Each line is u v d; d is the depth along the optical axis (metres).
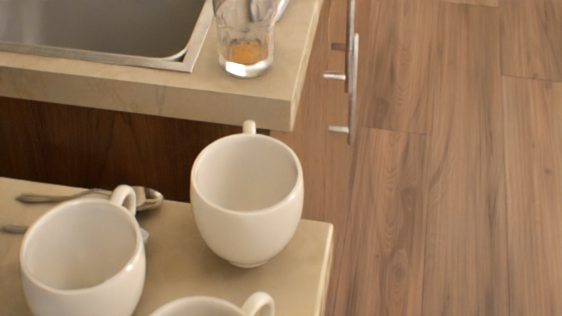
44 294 0.664
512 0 3.012
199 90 0.925
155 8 1.242
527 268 2.125
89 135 0.976
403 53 2.781
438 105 2.588
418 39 2.838
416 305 2.042
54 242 0.737
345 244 2.182
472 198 2.302
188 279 0.764
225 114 0.932
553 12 2.957
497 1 3.007
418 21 2.915
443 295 2.064
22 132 0.990
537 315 2.020
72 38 1.288
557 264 2.134
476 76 2.693
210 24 1.014
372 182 2.346
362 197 2.304
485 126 2.518
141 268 0.696
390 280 2.097
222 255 0.749
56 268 0.740
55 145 0.990
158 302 0.745
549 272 2.115
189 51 0.972
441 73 2.704
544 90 2.642
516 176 2.364
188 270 0.772
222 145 0.790
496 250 2.168
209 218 0.733
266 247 0.739
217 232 0.733
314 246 0.792
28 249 0.707
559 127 2.515
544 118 2.544
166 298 0.749
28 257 0.709
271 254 0.749
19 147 1.000
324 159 1.538
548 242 2.187
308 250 0.789
